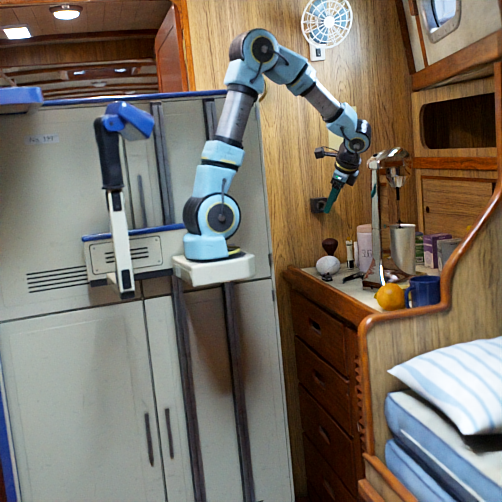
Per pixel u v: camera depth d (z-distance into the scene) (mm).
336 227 2485
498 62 1492
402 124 2488
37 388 1739
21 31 3275
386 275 1970
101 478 1822
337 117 1763
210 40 2303
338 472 2139
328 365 2112
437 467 1276
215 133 1792
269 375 1955
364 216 2503
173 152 1788
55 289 1726
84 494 1811
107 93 7085
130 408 1827
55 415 1762
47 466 1770
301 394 2463
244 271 1626
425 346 1543
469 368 1315
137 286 1797
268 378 1955
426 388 1360
